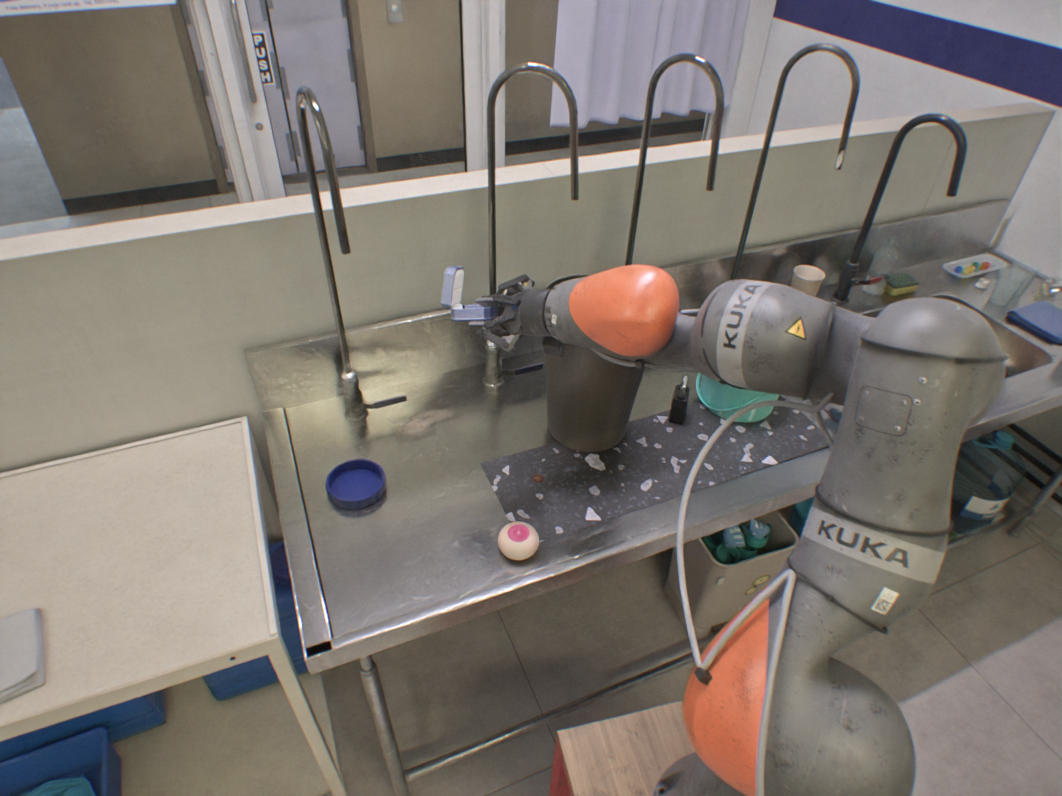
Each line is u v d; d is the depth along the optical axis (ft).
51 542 3.848
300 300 4.376
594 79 8.736
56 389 4.085
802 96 9.042
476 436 4.571
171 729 5.246
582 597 6.609
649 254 5.318
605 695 5.347
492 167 3.954
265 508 5.205
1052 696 5.876
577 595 6.625
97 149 12.509
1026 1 6.203
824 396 2.580
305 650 3.308
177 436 4.550
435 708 5.721
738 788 2.250
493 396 4.905
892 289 6.138
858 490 2.167
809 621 2.179
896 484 2.089
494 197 4.082
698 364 2.775
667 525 3.975
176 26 11.822
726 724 2.224
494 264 4.380
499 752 5.451
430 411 4.759
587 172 4.628
